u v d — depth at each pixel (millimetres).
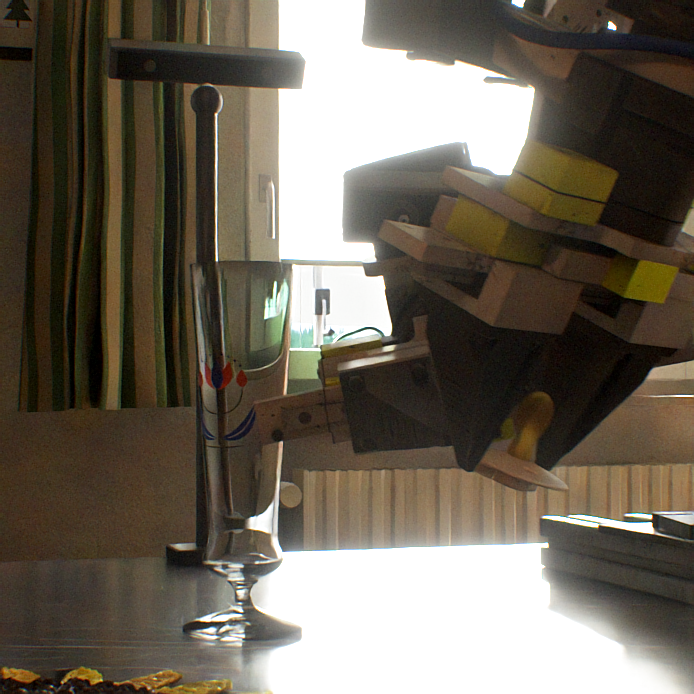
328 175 3329
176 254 2886
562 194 480
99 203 2822
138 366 2836
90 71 2805
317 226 3318
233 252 3155
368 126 3359
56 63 2887
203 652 812
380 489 3085
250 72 1284
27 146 3045
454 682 725
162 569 1205
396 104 3381
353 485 3070
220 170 3153
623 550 1077
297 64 1291
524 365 531
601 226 511
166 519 3098
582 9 908
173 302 2883
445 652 810
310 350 3292
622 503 3240
